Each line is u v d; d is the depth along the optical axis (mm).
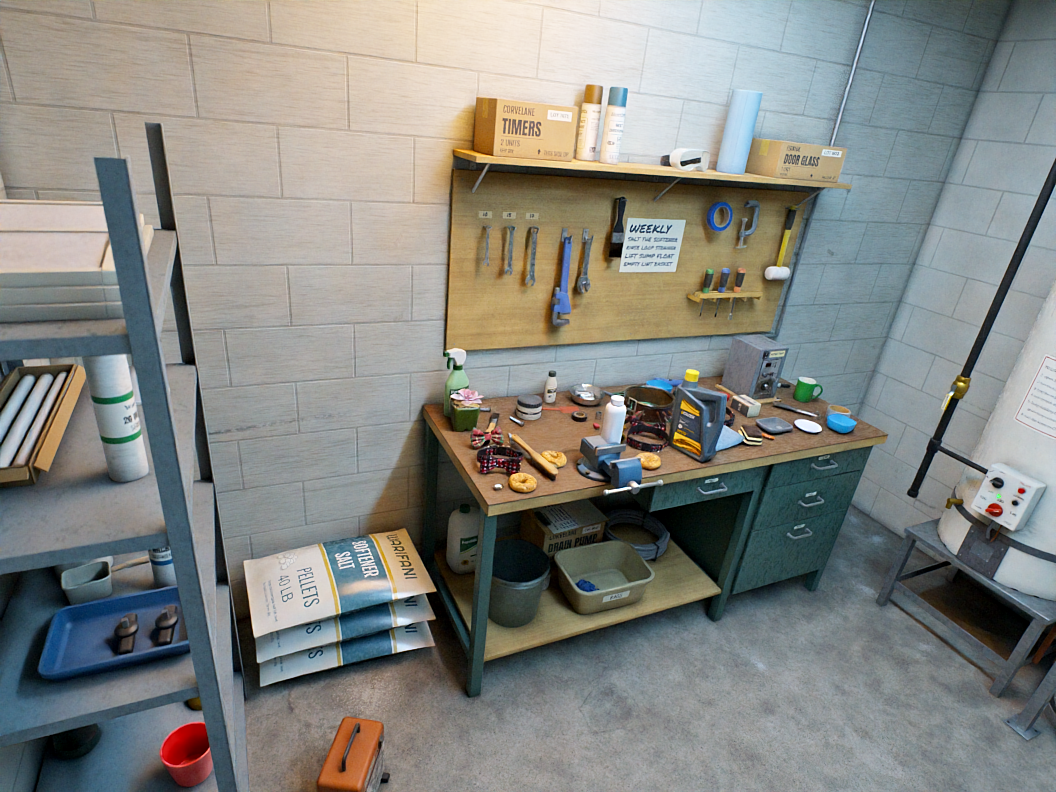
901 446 3413
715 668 2485
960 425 3117
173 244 1352
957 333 3085
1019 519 2294
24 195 1611
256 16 1648
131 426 1083
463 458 2050
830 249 2934
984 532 2466
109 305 893
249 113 1738
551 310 2415
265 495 2276
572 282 2398
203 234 1822
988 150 2874
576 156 2144
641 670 2439
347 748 1722
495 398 2500
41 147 1583
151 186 1717
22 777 1288
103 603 1273
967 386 2438
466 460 2041
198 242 1826
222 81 1680
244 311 1964
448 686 2283
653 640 2588
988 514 2389
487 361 2419
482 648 2155
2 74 1493
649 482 2079
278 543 2388
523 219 2199
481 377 2440
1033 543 2340
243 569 2374
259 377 2076
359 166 1917
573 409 2466
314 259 1983
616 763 2074
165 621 1248
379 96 1855
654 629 2645
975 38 2732
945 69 2738
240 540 2314
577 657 2466
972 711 2417
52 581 1360
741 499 2537
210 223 1817
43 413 1245
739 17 2223
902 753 2216
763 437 2422
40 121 1560
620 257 2372
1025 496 2267
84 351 841
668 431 2386
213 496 1713
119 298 903
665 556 2814
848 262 3025
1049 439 2234
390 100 1872
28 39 1485
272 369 2082
